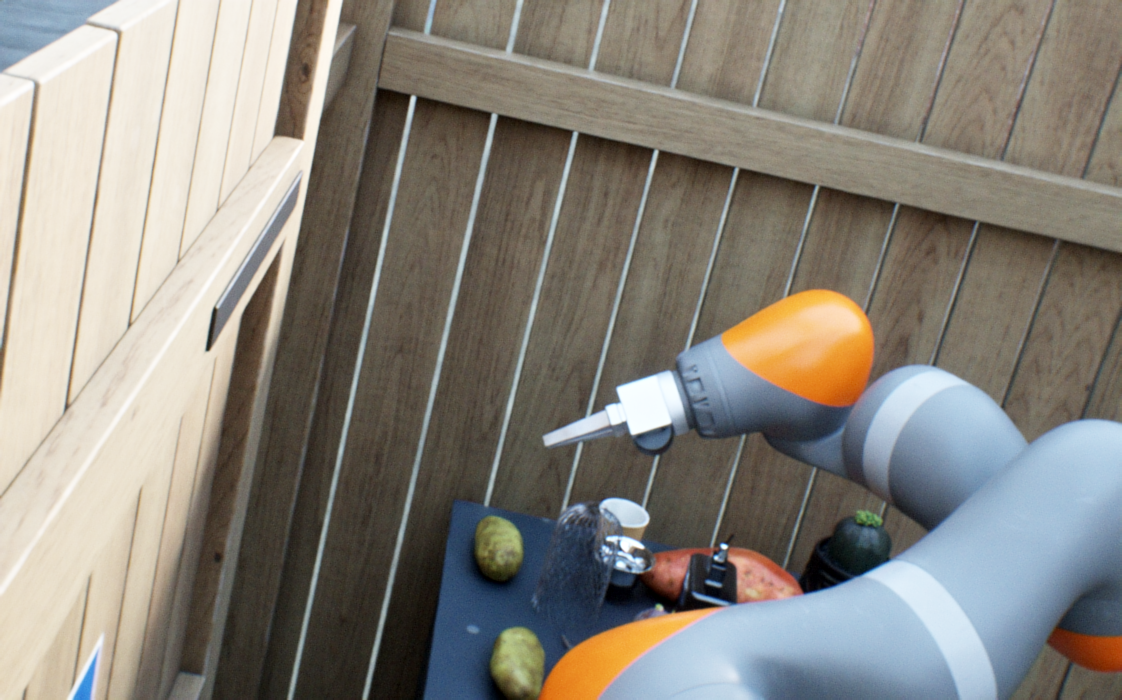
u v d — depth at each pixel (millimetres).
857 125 1775
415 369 1891
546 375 1885
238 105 937
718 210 1813
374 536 1962
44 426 628
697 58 1760
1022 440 1309
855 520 1736
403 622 1998
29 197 534
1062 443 1153
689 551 1733
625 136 1745
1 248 514
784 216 1811
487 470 1927
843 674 1067
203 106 826
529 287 1852
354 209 1817
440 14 1758
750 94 1769
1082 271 1815
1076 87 1750
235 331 1154
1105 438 1146
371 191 1825
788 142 1739
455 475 1931
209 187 898
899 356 1857
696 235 1823
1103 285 1819
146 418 728
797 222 1813
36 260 560
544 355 1877
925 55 1747
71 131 569
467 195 1821
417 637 2004
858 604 1092
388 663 2017
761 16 1742
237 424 1213
